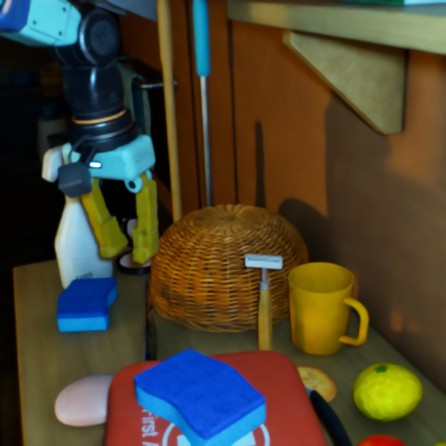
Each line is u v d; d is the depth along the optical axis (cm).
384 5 40.2
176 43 141.1
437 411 59.4
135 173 57.5
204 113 106.6
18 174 395.1
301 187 88.8
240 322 74.7
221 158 123.6
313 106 80.4
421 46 32.1
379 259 71.2
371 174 69.5
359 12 37.3
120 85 56.8
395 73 58.7
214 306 73.8
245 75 102.3
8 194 358.6
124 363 70.1
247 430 46.7
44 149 413.9
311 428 47.5
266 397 51.3
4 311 230.1
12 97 426.4
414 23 32.3
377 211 69.7
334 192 79.1
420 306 64.6
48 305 83.5
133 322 78.4
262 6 51.2
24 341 75.4
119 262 92.8
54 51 54.2
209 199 113.2
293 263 76.2
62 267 85.6
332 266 71.8
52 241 290.2
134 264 92.2
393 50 57.7
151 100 179.6
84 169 52.7
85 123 56.1
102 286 82.3
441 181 57.5
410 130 60.8
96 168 58.6
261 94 97.0
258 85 97.5
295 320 69.2
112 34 54.2
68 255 84.4
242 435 46.5
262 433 47.2
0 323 222.0
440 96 55.3
